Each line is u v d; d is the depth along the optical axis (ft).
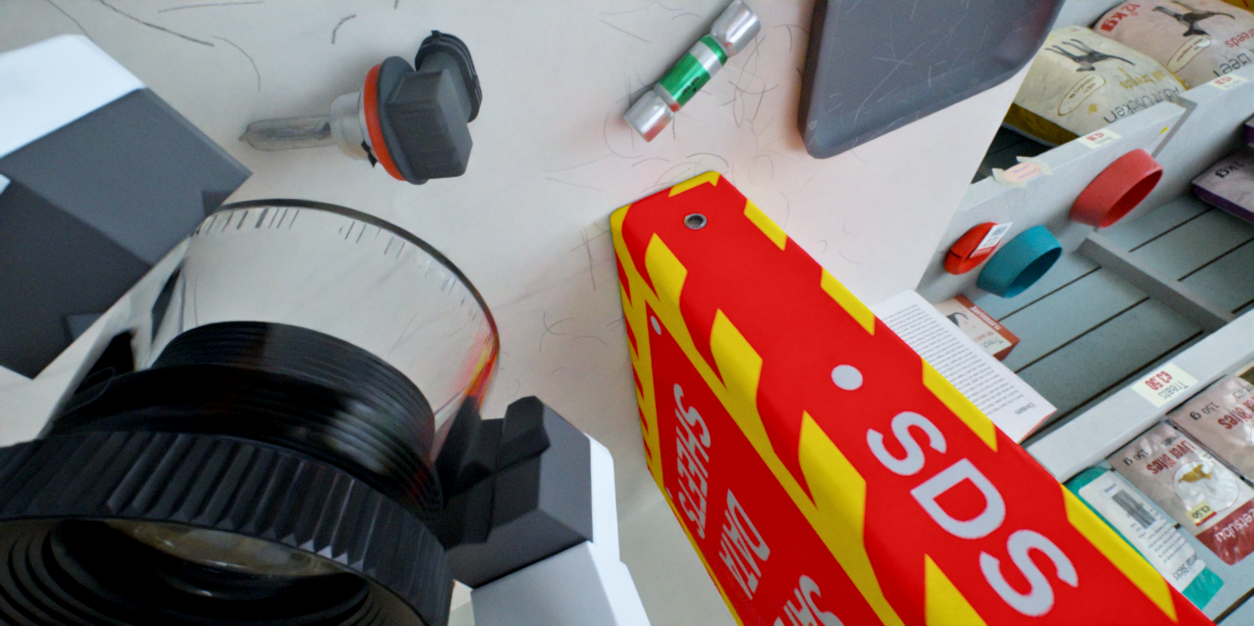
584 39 0.566
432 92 0.430
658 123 0.622
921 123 0.931
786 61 0.707
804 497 0.522
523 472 0.204
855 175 0.946
